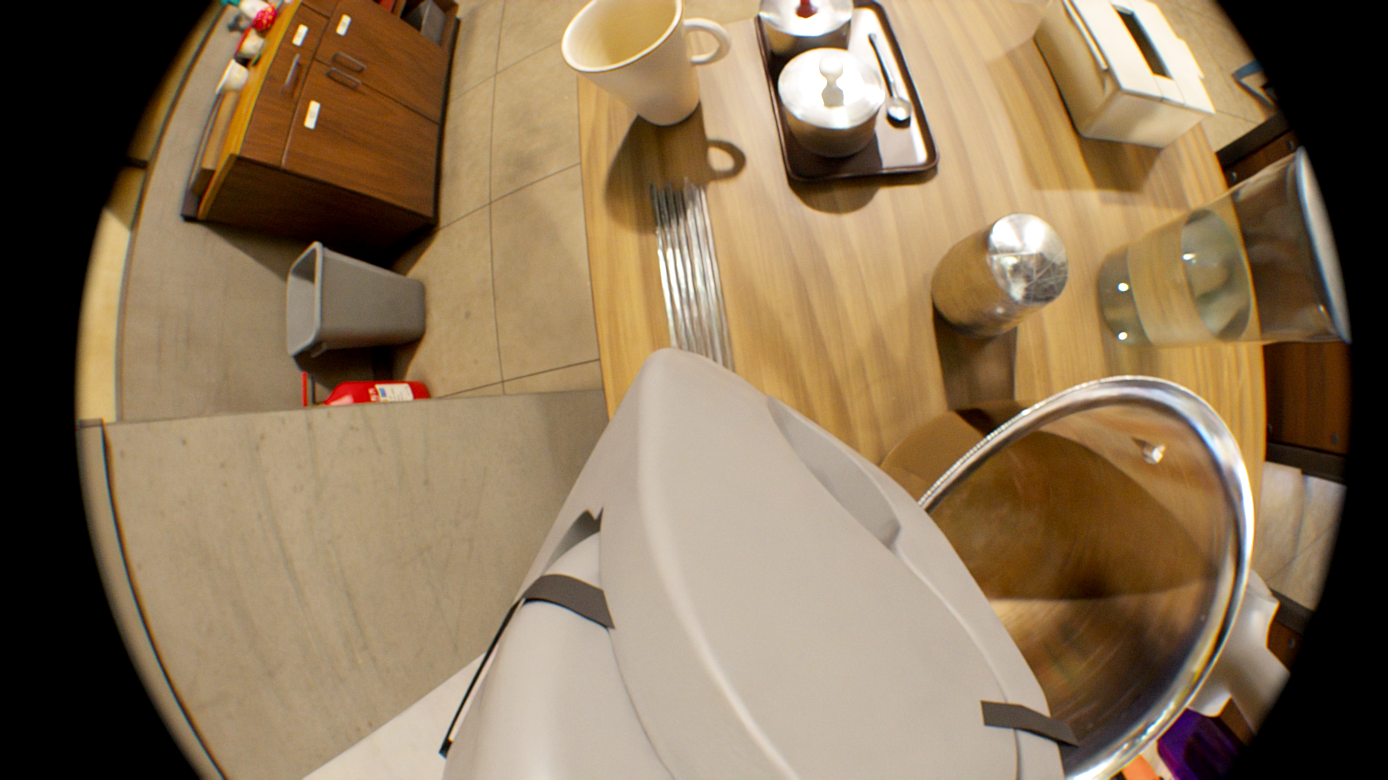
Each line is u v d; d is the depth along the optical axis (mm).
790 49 278
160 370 477
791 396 328
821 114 253
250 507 200
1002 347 286
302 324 964
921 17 279
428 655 339
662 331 350
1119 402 101
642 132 348
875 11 285
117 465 83
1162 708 88
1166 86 149
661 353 76
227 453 187
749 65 322
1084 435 191
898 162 295
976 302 230
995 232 194
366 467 329
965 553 284
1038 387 280
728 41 239
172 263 492
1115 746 97
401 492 366
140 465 105
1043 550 247
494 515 497
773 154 322
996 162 277
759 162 325
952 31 273
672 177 343
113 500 74
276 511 224
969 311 245
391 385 1178
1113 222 251
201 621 125
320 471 277
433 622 361
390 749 522
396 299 1182
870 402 314
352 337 1017
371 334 1083
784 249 324
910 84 283
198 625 121
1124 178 242
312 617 229
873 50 291
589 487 61
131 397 373
